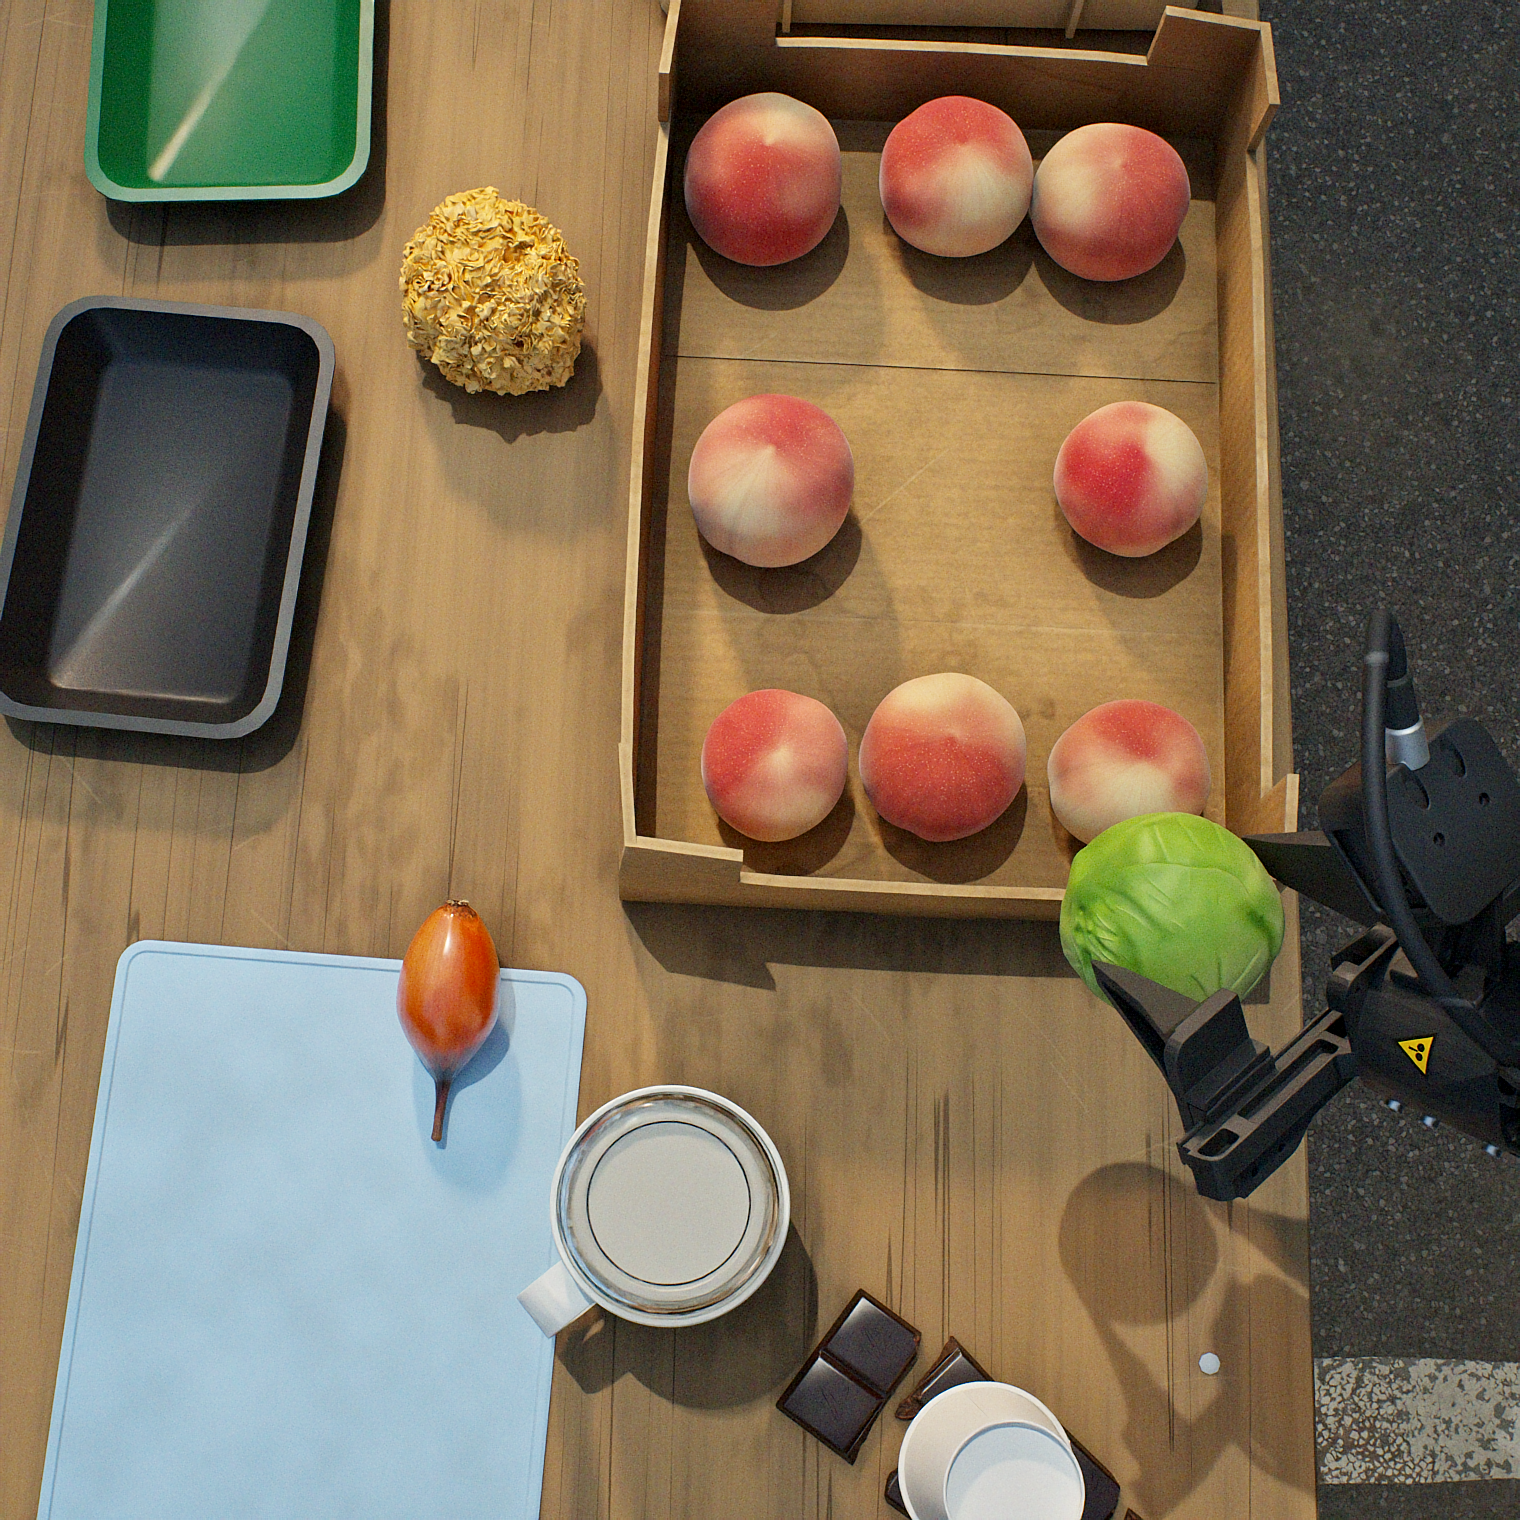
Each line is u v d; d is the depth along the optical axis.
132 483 1.049
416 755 1.018
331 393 1.066
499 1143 0.970
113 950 0.992
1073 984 0.994
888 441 1.053
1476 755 0.553
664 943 0.996
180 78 1.108
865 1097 0.979
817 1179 0.969
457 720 1.023
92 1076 0.977
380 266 1.084
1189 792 0.948
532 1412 0.940
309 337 1.042
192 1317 0.949
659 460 1.049
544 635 1.034
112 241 1.086
